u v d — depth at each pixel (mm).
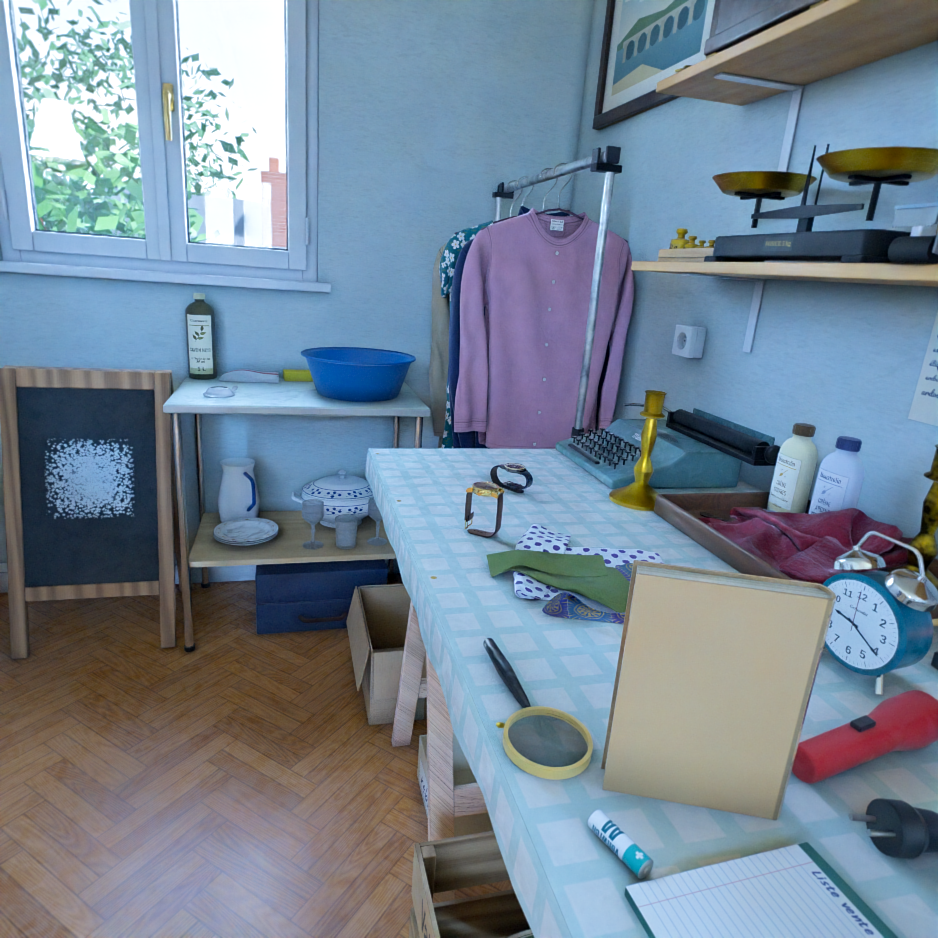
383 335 2226
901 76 1043
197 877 1230
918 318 1016
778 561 929
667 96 1635
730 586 450
